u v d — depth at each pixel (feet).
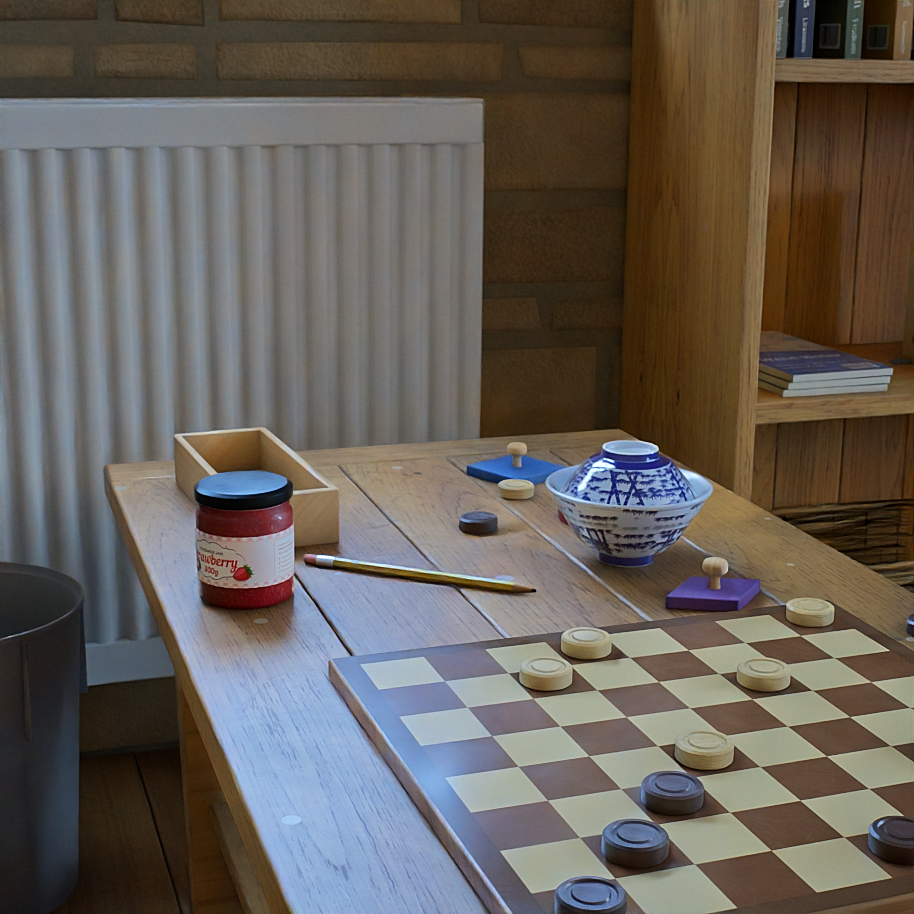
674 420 5.648
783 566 3.717
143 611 5.374
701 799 2.429
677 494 3.614
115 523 5.284
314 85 5.463
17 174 4.895
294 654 3.148
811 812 2.426
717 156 5.192
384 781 2.606
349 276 5.313
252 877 4.085
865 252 6.244
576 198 5.872
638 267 5.848
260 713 2.867
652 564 3.722
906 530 6.638
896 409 5.401
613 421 6.140
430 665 2.994
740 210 5.070
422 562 3.720
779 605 3.336
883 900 2.175
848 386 5.393
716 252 5.249
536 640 3.126
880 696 2.867
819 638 3.150
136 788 5.574
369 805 2.523
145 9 5.210
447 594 3.504
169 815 5.378
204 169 5.090
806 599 3.284
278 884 2.289
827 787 2.509
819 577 3.641
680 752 2.583
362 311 5.375
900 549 6.652
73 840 4.829
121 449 5.213
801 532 3.981
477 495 4.282
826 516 6.334
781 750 2.642
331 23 5.429
